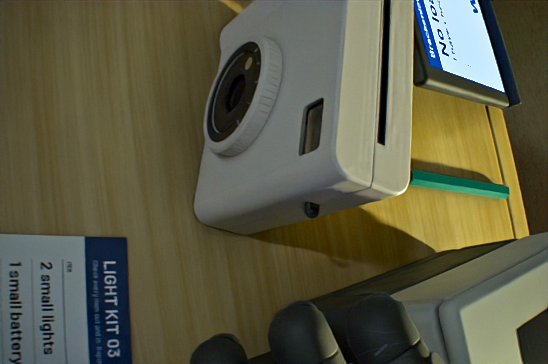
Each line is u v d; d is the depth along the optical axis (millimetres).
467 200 430
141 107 291
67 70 271
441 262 330
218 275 295
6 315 228
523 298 233
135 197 278
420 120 418
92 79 278
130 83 290
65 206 257
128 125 285
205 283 289
